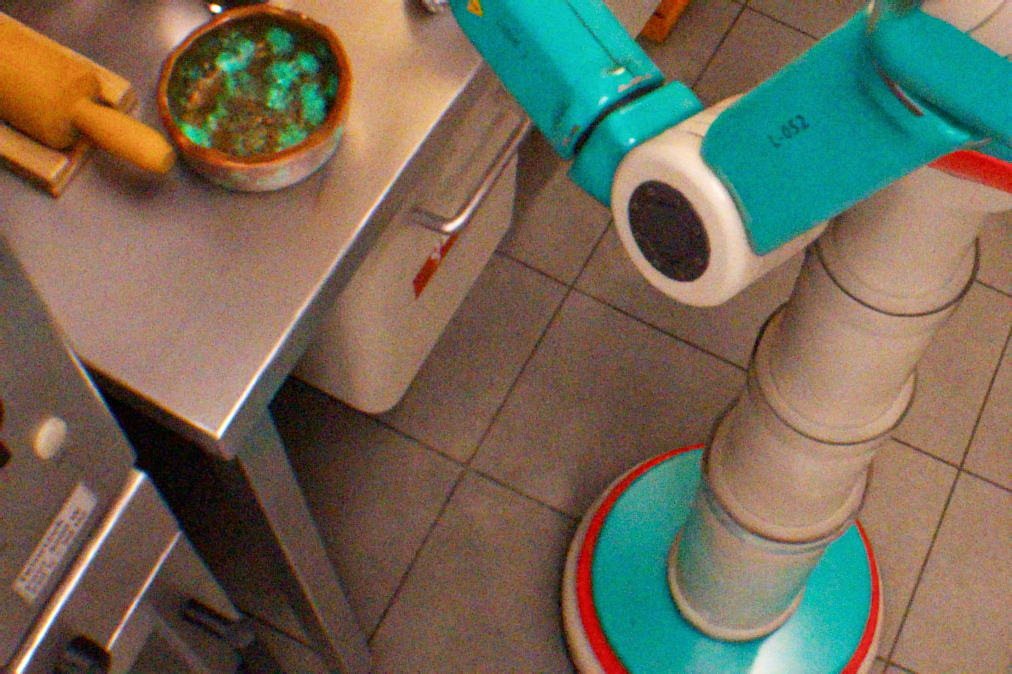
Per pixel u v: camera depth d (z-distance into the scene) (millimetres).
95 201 771
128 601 769
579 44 622
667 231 595
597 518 1548
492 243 1327
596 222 1894
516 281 1808
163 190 791
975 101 485
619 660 1456
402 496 1605
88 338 726
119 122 753
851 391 986
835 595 1558
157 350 738
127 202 778
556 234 1865
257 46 851
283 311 777
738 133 557
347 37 892
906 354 949
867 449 1063
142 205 781
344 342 1087
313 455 1594
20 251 738
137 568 766
